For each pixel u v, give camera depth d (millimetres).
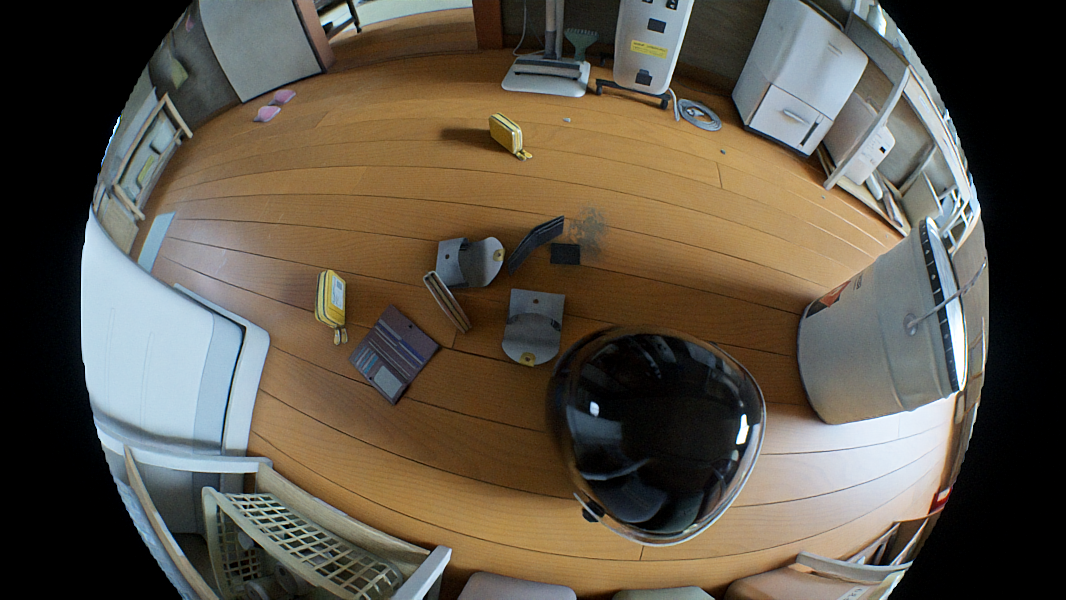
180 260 646
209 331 379
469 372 520
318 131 802
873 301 306
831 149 671
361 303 568
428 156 710
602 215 634
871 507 337
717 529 404
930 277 162
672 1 399
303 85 992
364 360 522
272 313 562
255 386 488
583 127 742
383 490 442
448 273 554
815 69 433
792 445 448
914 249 206
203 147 971
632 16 469
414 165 700
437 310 561
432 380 515
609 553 404
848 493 378
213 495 221
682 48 784
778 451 447
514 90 813
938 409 365
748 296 566
